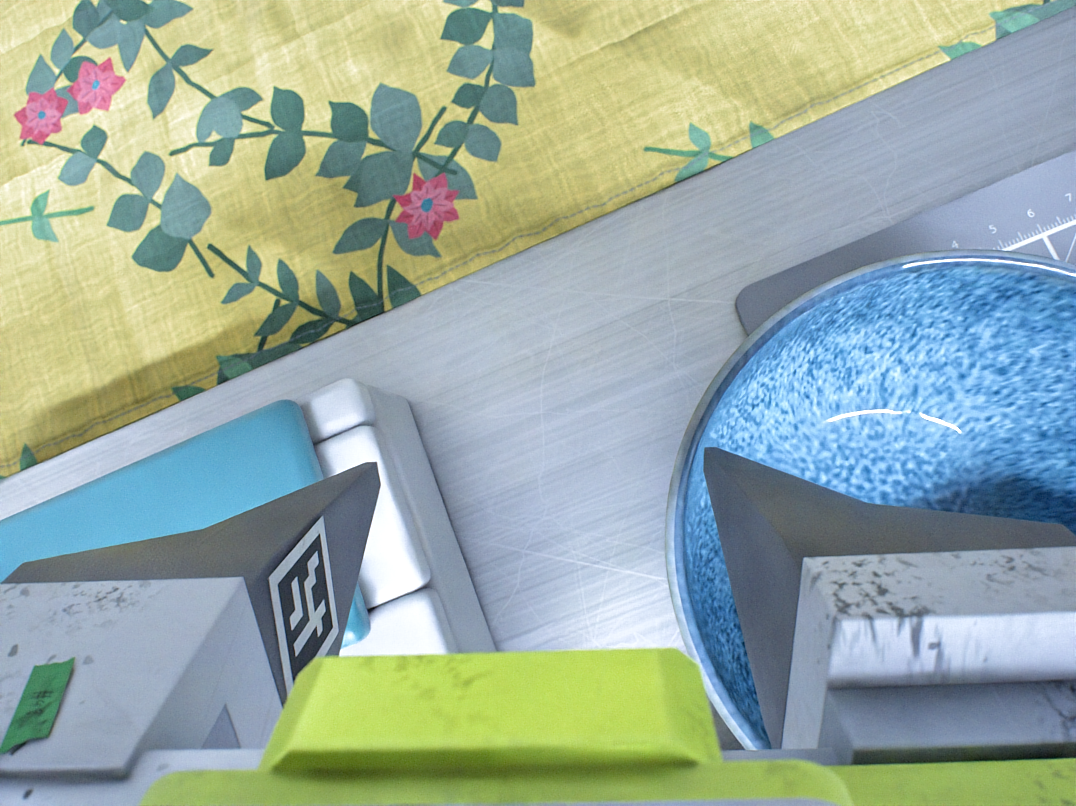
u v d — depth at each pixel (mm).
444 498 242
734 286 235
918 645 76
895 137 233
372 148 262
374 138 263
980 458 206
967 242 221
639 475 232
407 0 268
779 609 96
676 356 235
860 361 201
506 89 257
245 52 277
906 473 210
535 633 231
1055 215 218
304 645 106
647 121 246
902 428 212
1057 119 225
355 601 182
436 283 251
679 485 154
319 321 257
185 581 89
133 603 85
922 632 75
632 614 227
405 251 255
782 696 96
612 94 250
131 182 278
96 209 279
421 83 263
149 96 282
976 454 206
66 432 269
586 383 239
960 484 208
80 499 196
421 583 192
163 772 65
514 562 235
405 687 55
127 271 273
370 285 255
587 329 241
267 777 51
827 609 77
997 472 204
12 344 278
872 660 77
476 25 262
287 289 261
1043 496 195
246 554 98
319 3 274
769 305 229
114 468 264
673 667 57
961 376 197
